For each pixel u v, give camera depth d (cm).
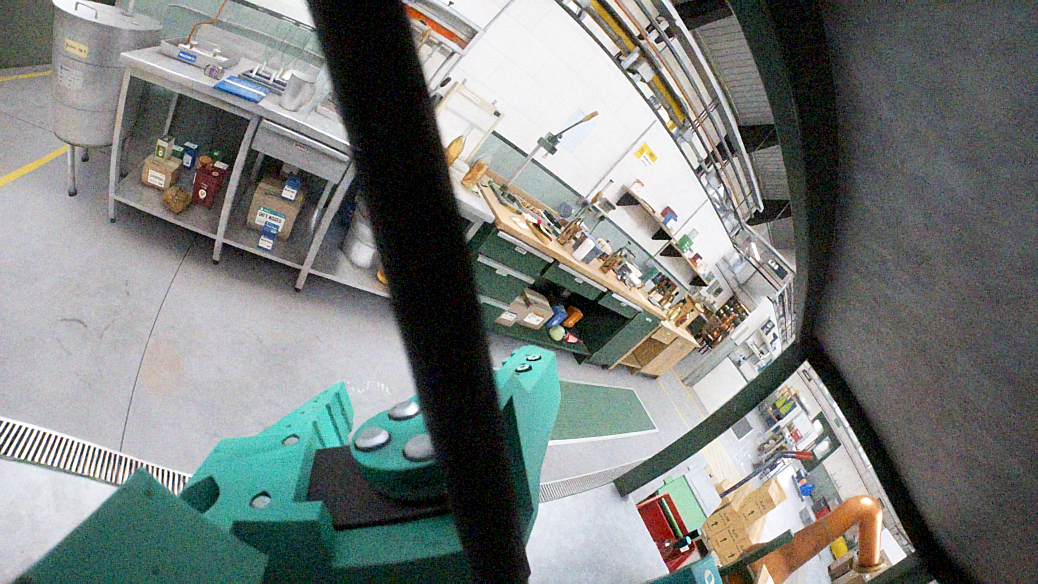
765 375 37.7
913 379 9.5
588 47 178.3
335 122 120.9
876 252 9.2
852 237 10.9
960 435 5.0
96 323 52.2
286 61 120.7
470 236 173.0
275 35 108.7
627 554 37.4
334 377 137.9
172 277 96.9
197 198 110.8
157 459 52.4
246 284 131.9
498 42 162.0
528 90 190.4
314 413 8.3
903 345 9.8
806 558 79.9
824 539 78.0
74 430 29.4
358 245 169.4
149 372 67.1
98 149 71.4
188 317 95.5
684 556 88.1
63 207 46.8
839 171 8.7
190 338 91.5
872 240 9.1
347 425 10.5
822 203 9.9
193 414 75.2
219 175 113.6
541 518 35.2
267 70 112.9
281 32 109.3
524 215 209.5
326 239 173.1
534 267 202.0
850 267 13.1
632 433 283.1
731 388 497.5
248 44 101.5
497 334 261.1
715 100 243.2
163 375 72.2
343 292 180.3
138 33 42.4
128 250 78.6
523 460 7.1
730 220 371.5
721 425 40.3
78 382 37.1
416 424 5.2
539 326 270.9
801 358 34.2
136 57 40.9
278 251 139.9
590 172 251.6
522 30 160.1
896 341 10.6
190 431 70.2
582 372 309.2
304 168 114.5
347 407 10.9
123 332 63.1
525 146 218.8
